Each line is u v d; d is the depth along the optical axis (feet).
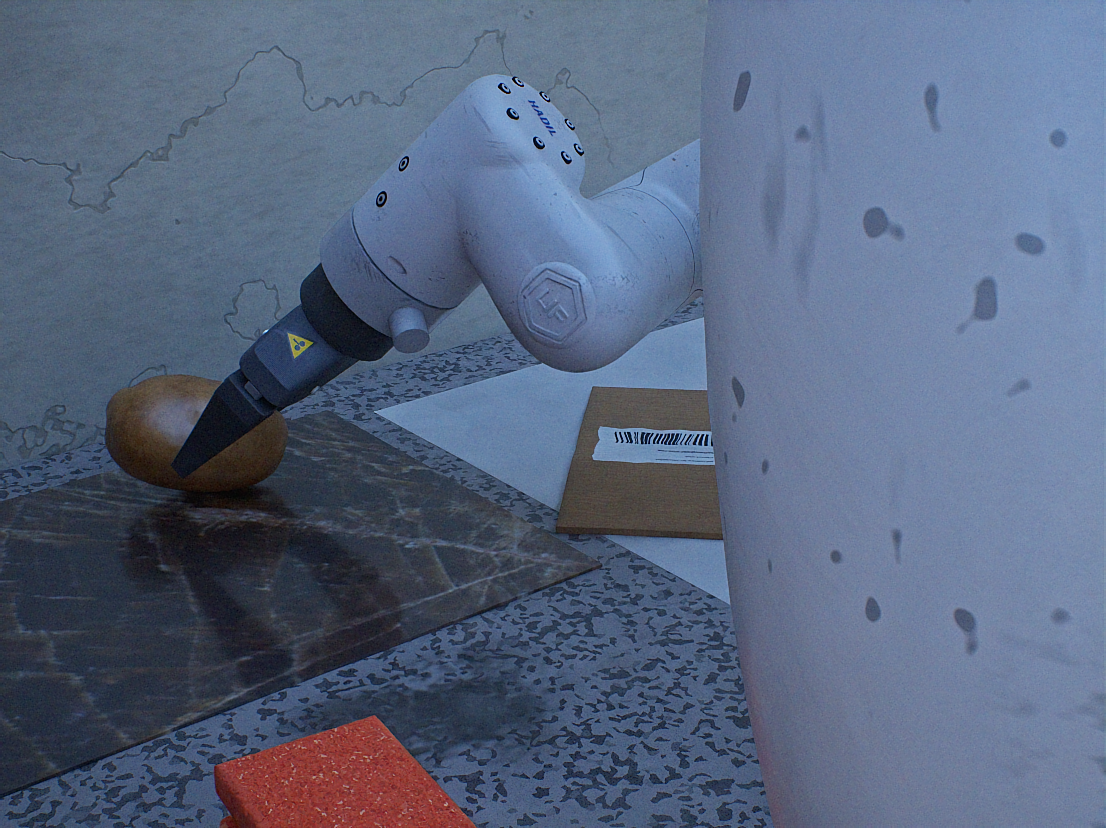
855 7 0.245
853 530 0.243
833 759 0.258
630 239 2.611
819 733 0.260
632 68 4.000
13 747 2.364
